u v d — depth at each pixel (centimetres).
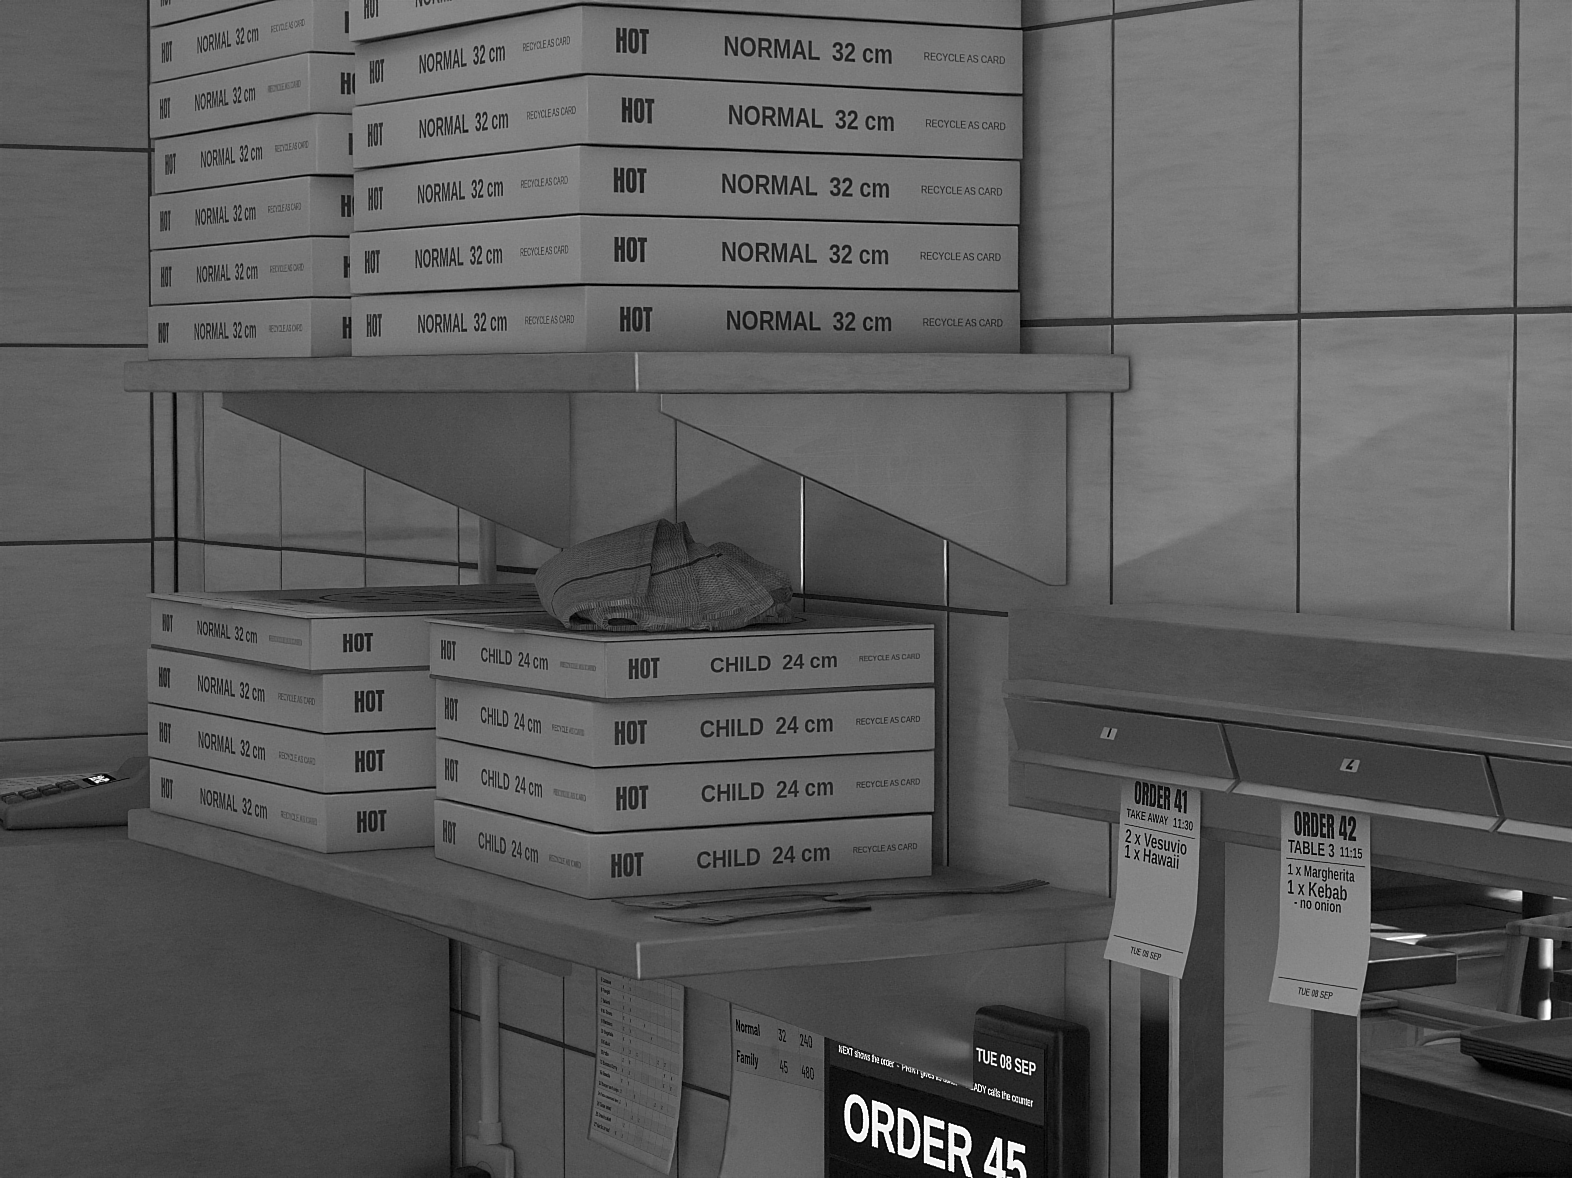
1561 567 219.6
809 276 253.7
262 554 382.4
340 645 282.8
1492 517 224.6
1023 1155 254.7
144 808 313.2
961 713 273.9
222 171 294.9
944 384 247.4
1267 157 241.9
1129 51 254.3
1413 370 230.3
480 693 272.3
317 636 281.9
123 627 399.6
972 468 257.6
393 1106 340.2
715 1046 305.9
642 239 247.0
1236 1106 255.7
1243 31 243.7
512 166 252.6
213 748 299.6
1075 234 260.2
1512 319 222.8
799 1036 292.7
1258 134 242.6
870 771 267.4
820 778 265.5
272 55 285.6
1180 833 228.0
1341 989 214.1
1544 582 220.8
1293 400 240.4
